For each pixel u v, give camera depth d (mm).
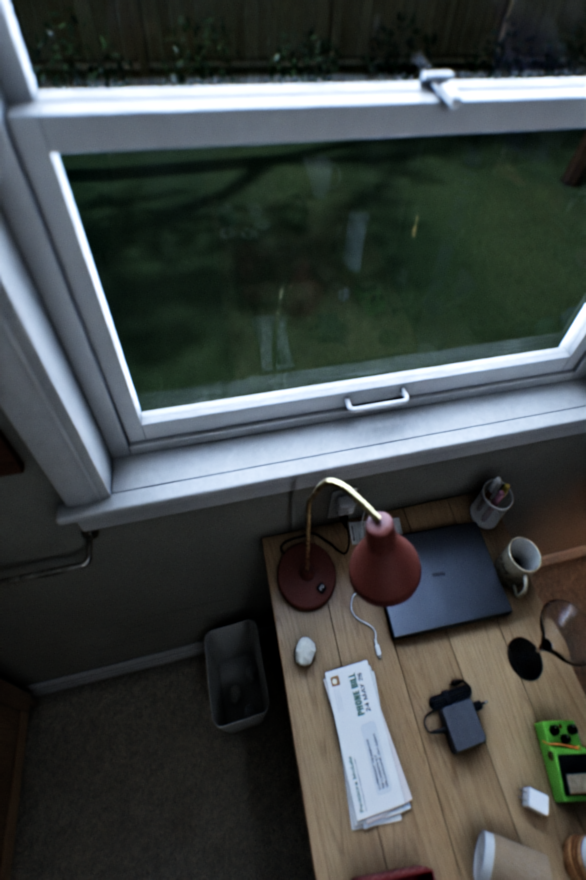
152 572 1142
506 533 1194
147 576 1152
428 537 1145
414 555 756
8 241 541
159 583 1199
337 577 1101
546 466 1256
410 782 885
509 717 958
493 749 924
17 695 1412
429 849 831
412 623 1026
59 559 989
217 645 1553
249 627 1521
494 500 1128
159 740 1543
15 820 1315
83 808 1432
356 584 755
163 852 1387
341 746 900
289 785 1497
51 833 1395
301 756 897
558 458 1237
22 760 1394
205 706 1606
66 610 1181
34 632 1231
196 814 1441
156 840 1401
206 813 1444
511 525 1538
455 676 995
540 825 861
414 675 991
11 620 1146
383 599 725
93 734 1540
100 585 1125
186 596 1305
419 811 861
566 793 854
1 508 814
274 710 1613
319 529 1167
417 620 1030
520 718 958
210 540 1094
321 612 1053
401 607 1044
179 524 1004
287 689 961
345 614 1053
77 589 1111
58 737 1530
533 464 1226
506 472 1221
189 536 1054
